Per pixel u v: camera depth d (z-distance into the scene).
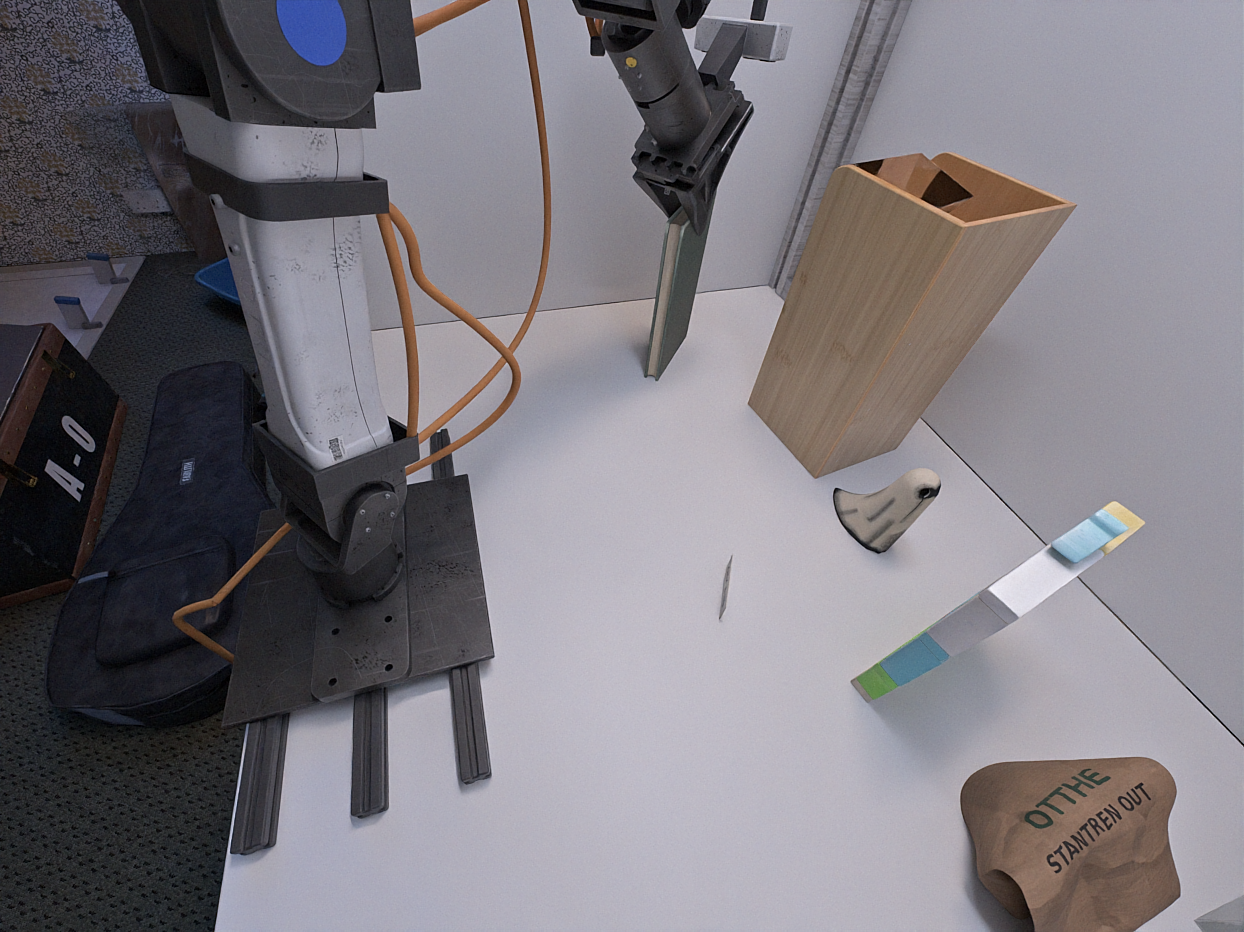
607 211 0.684
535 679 0.415
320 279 0.255
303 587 0.430
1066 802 0.322
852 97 0.624
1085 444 0.479
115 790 0.996
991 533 0.537
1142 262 0.415
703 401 0.652
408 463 0.350
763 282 0.852
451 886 0.328
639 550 0.501
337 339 0.279
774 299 0.827
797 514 0.540
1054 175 0.464
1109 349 0.448
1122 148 0.415
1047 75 0.455
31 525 1.161
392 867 0.332
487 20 0.504
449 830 0.347
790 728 0.400
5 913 0.874
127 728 1.067
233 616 1.084
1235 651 0.404
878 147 0.641
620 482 0.557
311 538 0.368
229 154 0.205
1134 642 0.463
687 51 0.398
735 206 0.732
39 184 2.036
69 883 0.903
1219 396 0.386
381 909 0.319
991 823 0.336
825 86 0.643
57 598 1.243
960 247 0.370
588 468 0.568
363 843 0.340
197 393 1.525
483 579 0.448
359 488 0.335
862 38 0.589
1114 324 0.441
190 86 0.212
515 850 0.341
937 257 0.378
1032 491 0.534
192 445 1.385
